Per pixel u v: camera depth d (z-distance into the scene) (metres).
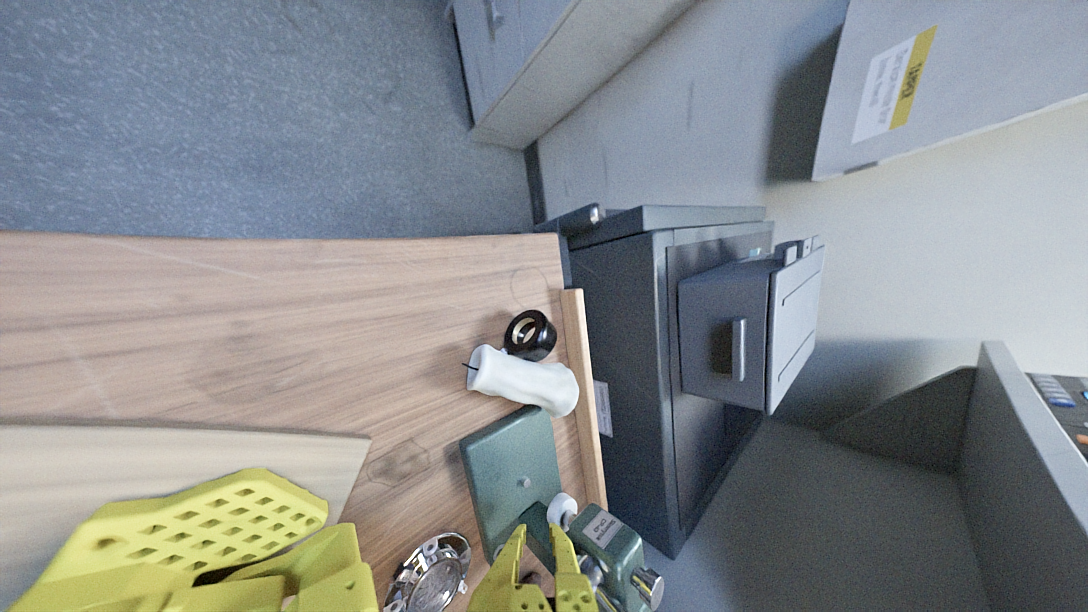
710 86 0.831
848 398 0.790
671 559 0.532
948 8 0.538
